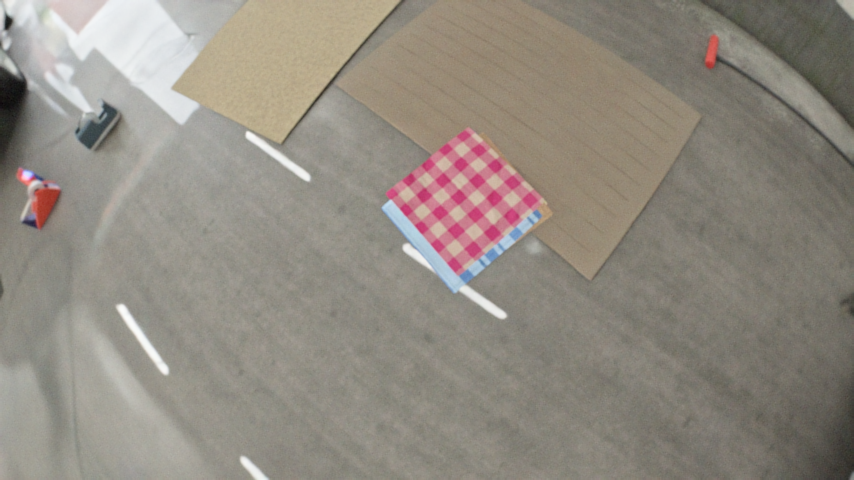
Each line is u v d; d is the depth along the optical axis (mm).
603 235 602
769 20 615
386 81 740
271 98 767
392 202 666
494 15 765
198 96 805
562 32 733
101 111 808
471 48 738
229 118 772
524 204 626
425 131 695
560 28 737
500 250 619
